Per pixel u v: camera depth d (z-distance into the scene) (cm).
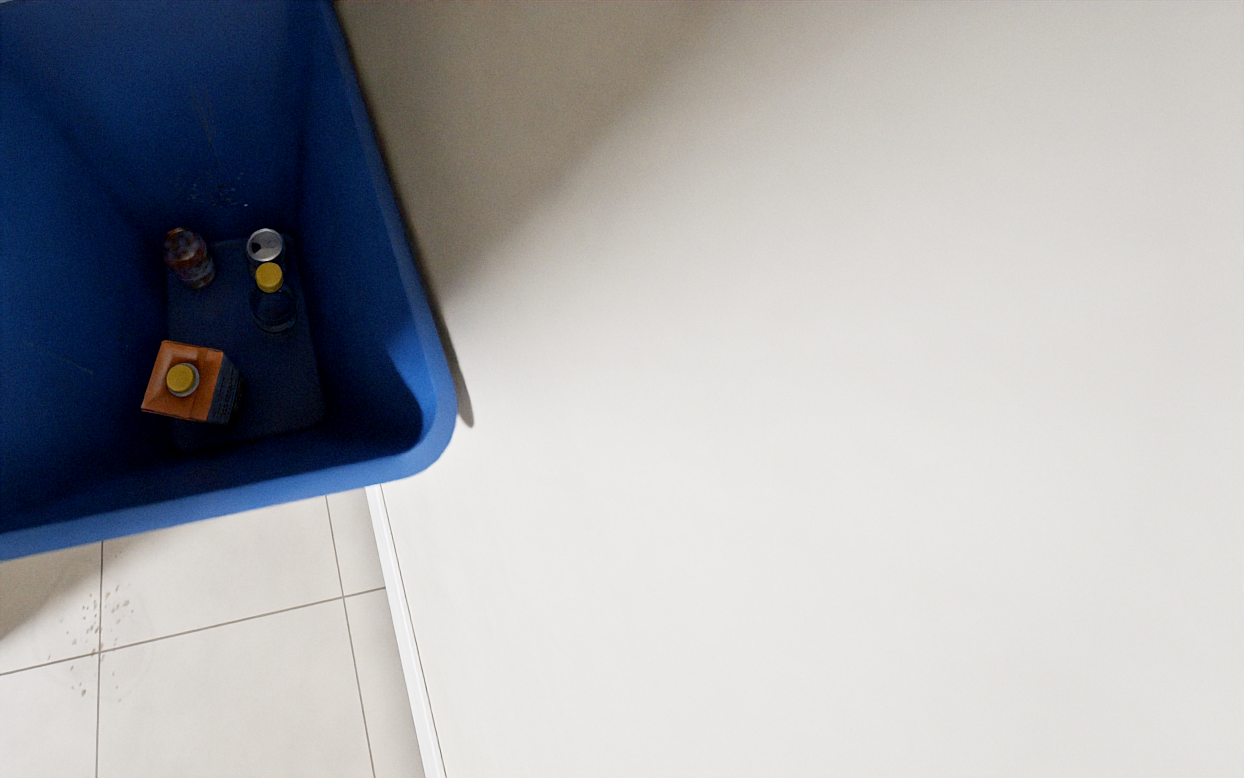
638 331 10.5
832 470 7.1
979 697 5.9
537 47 12.5
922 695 6.4
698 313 8.9
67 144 42.0
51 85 38.5
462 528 24.6
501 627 21.3
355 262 32.6
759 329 7.8
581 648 14.9
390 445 22.5
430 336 21.7
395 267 23.8
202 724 45.5
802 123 6.8
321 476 18.9
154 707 46.1
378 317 28.4
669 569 10.7
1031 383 5.1
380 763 44.4
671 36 8.6
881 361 6.3
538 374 14.9
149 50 37.6
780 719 8.5
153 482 27.1
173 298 65.9
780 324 7.5
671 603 10.8
